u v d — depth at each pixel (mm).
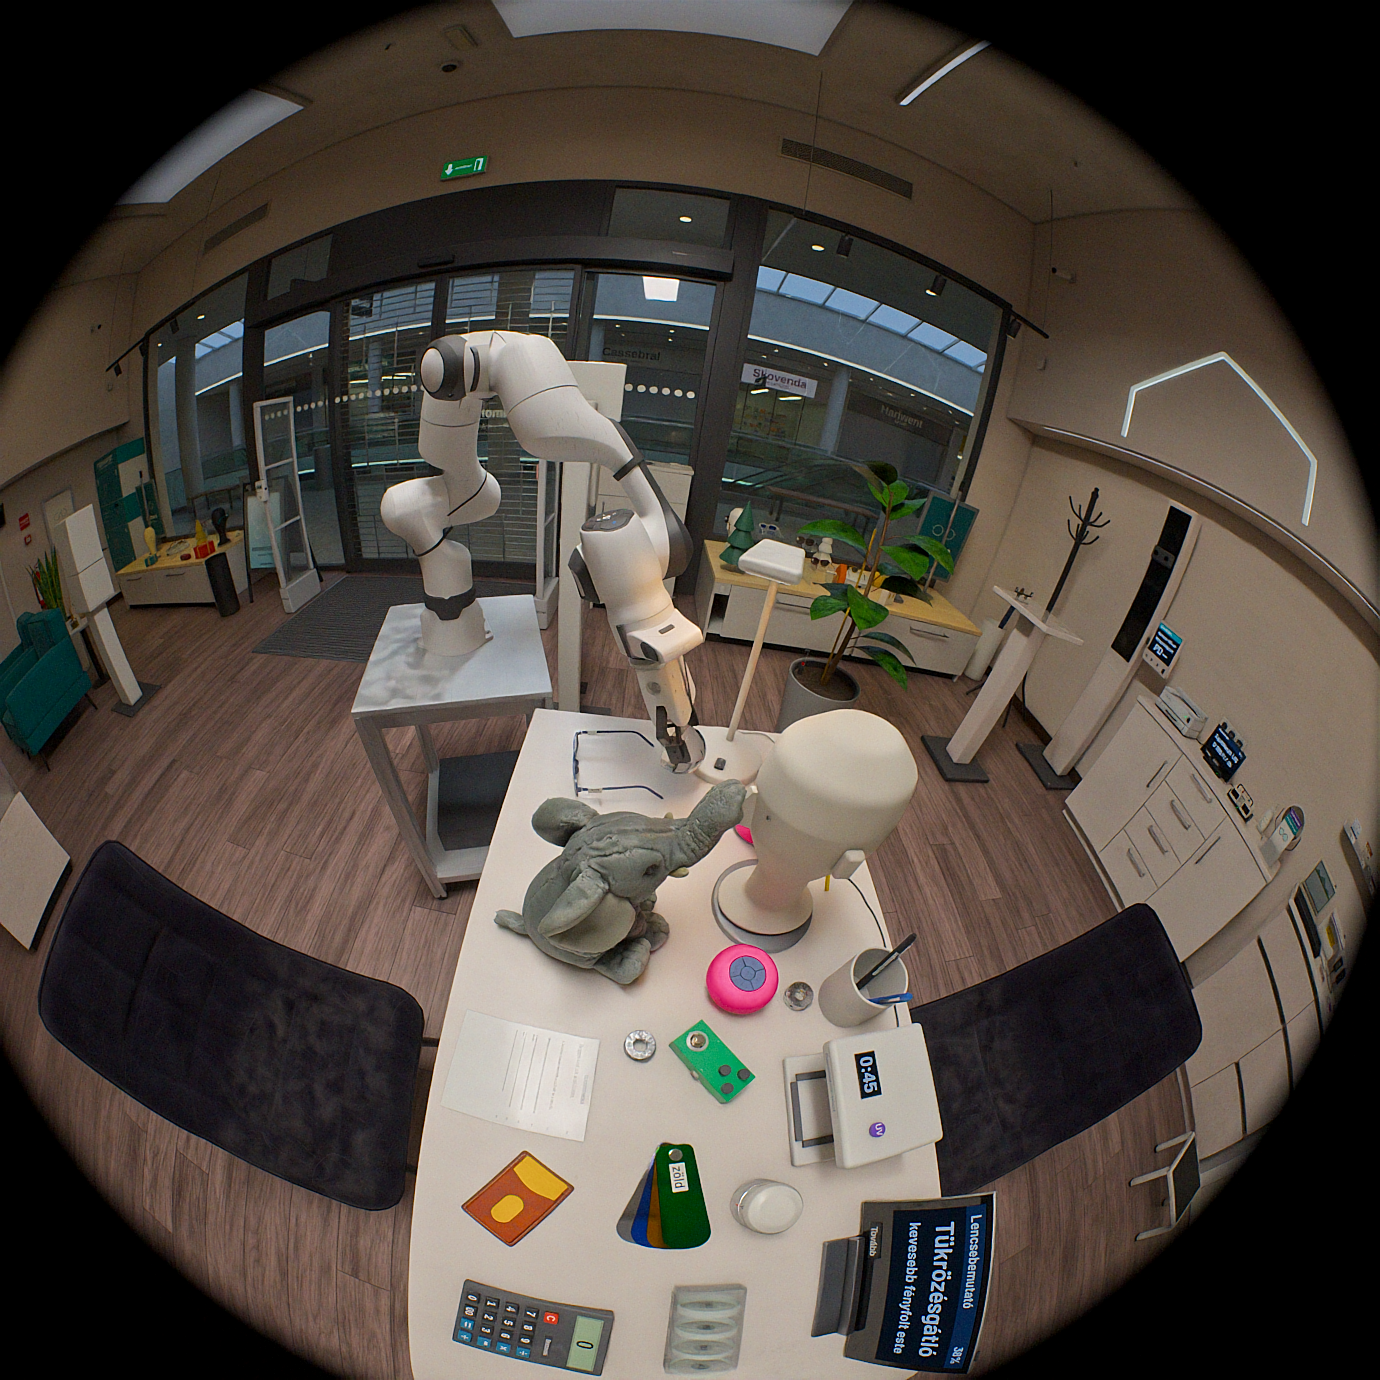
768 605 652
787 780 377
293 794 1375
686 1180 280
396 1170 363
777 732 1923
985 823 1749
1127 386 1071
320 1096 409
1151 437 1040
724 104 922
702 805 400
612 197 1497
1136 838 1259
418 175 1158
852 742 357
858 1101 276
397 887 1207
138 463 1869
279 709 1718
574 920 364
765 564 402
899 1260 143
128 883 320
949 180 1045
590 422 508
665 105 952
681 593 3288
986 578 3090
